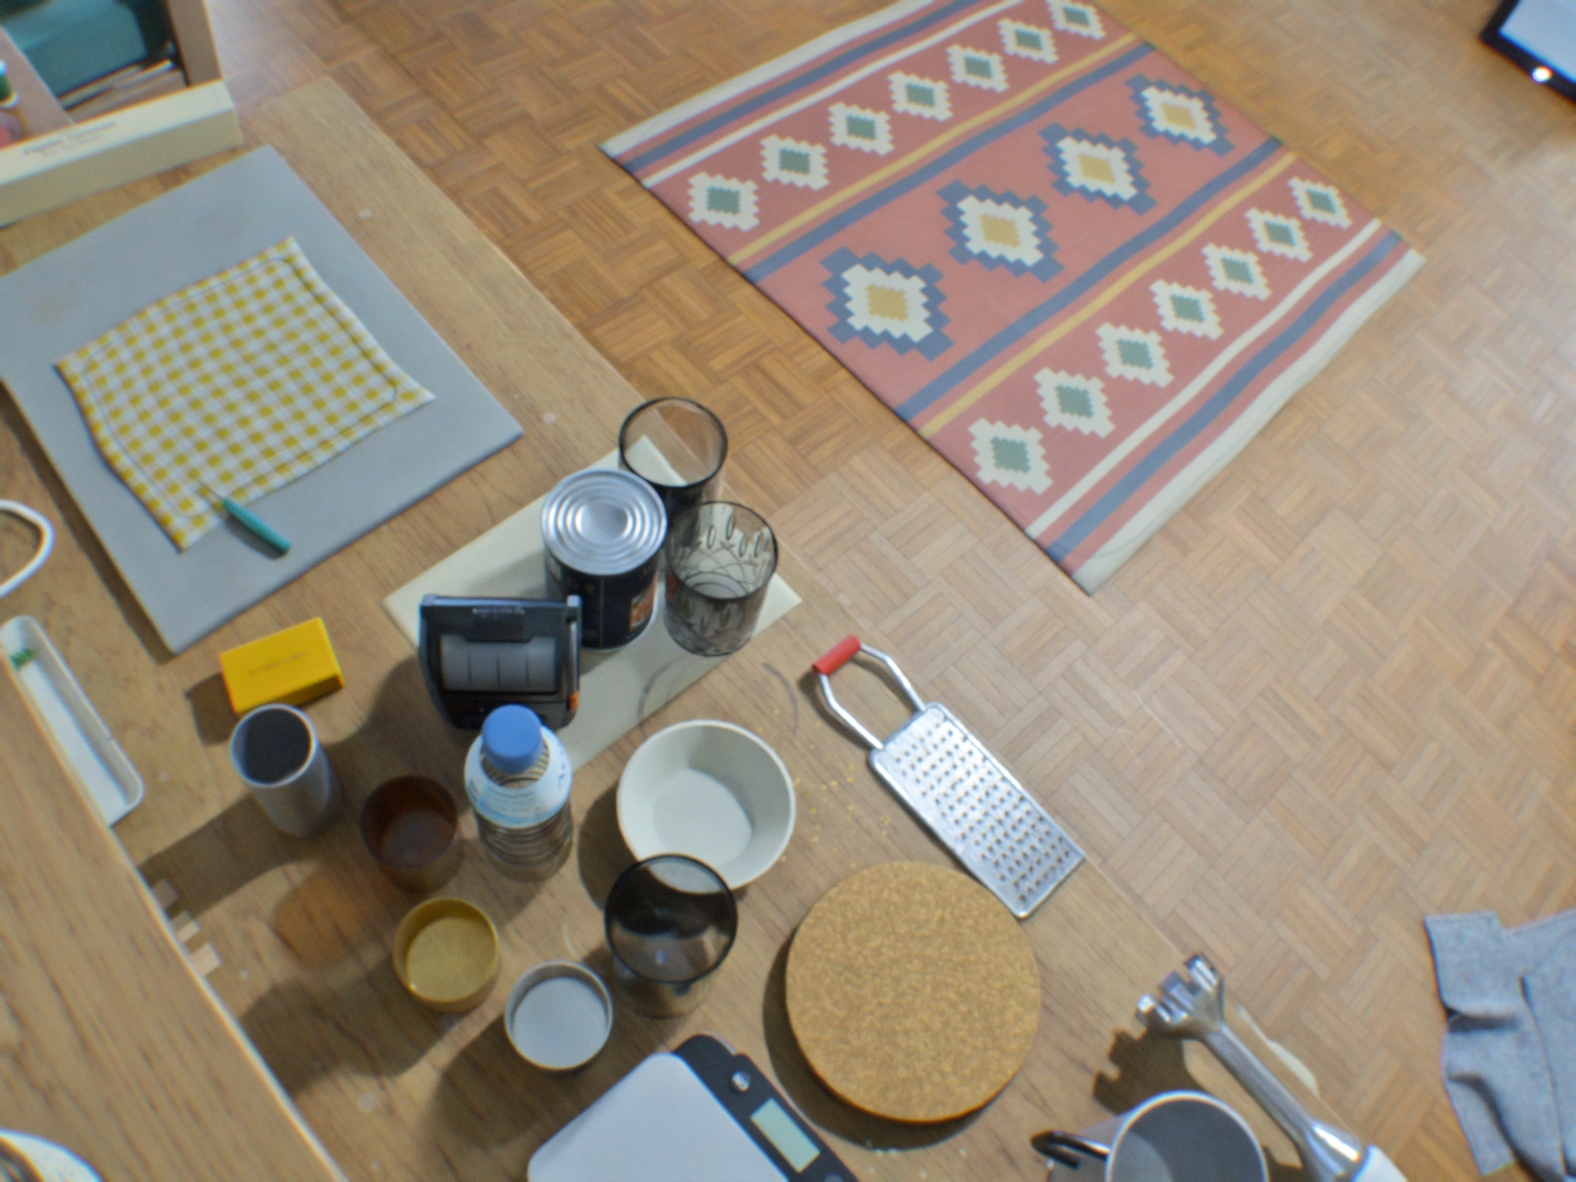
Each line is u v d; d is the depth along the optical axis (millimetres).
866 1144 778
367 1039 762
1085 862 900
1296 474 2133
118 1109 382
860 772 910
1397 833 1806
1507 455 2254
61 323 985
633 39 2451
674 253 2162
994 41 2623
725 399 2017
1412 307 2421
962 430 2051
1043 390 2125
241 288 1028
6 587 866
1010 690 1831
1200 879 1723
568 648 788
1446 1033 1648
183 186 1080
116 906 415
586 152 2261
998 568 1934
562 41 2417
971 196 2349
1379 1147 1558
